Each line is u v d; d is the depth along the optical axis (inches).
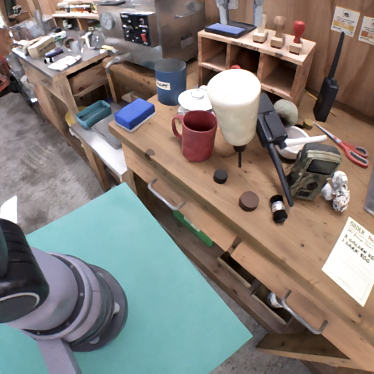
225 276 32.56
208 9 30.99
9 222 9.06
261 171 16.76
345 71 16.99
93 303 11.05
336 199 10.93
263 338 24.28
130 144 24.35
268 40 17.94
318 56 19.55
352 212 10.61
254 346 24.15
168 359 11.59
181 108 24.76
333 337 7.95
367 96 15.39
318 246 10.36
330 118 17.99
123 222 22.51
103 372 11.74
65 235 22.81
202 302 14.45
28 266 7.33
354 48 14.79
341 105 18.66
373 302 5.92
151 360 11.85
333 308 7.39
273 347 19.04
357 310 6.18
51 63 49.31
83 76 49.05
